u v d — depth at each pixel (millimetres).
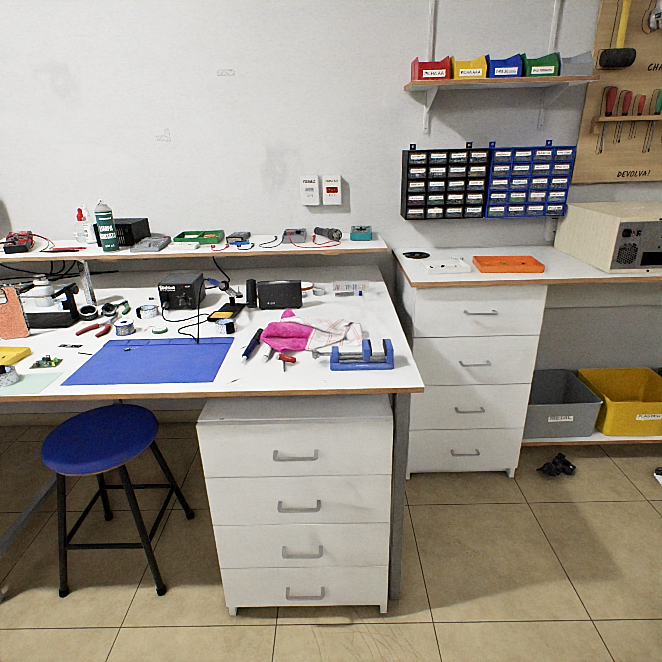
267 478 1095
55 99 1696
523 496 1722
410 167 1782
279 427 1037
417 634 1252
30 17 1595
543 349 2094
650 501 1682
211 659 1205
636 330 2056
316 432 1042
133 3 1578
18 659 1219
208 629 1280
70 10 1587
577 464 1882
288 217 1863
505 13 1587
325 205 1844
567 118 1716
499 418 1687
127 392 983
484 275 1500
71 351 1191
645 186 1812
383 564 1207
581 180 1775
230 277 1818
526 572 1421
